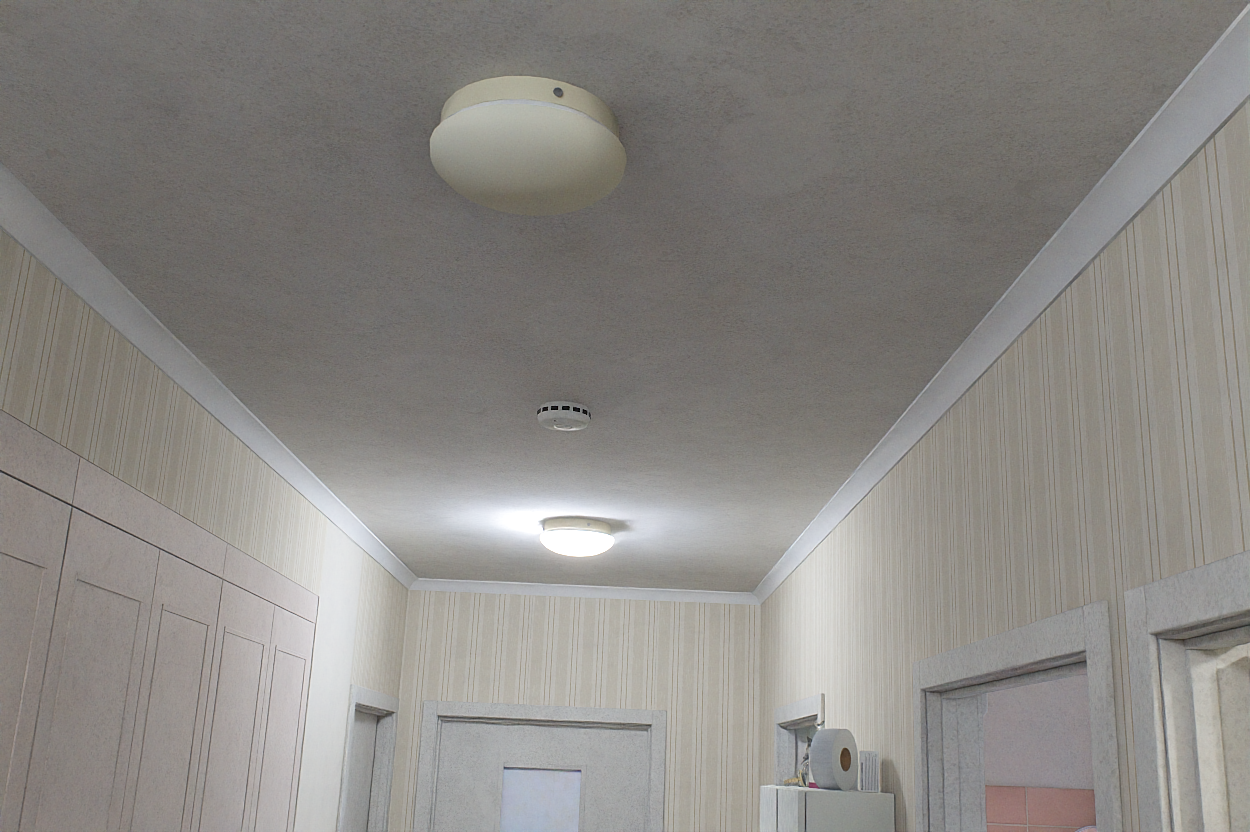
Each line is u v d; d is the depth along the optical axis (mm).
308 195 1655
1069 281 1718
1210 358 1307
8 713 1777
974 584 2128
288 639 3302
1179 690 1384
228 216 1731
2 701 1757
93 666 2063
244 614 2897
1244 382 1233
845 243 1733
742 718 5057
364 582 4269
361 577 4215
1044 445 1807
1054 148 1449
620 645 5131
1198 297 1340
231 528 2767
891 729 2702
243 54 1326
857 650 3114
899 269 1814
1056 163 1484
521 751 5066
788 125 1424
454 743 5071
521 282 1925
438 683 5077
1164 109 1344
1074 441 1688
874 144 1458
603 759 5062
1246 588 1188
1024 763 3401
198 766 2621
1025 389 1903
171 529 2400
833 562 3511
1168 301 1414
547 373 2369
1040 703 3446
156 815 2383
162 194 1671
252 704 2994
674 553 4295
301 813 3522
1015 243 1710
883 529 2873
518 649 5120
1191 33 1217
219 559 2700
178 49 1321
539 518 3781
